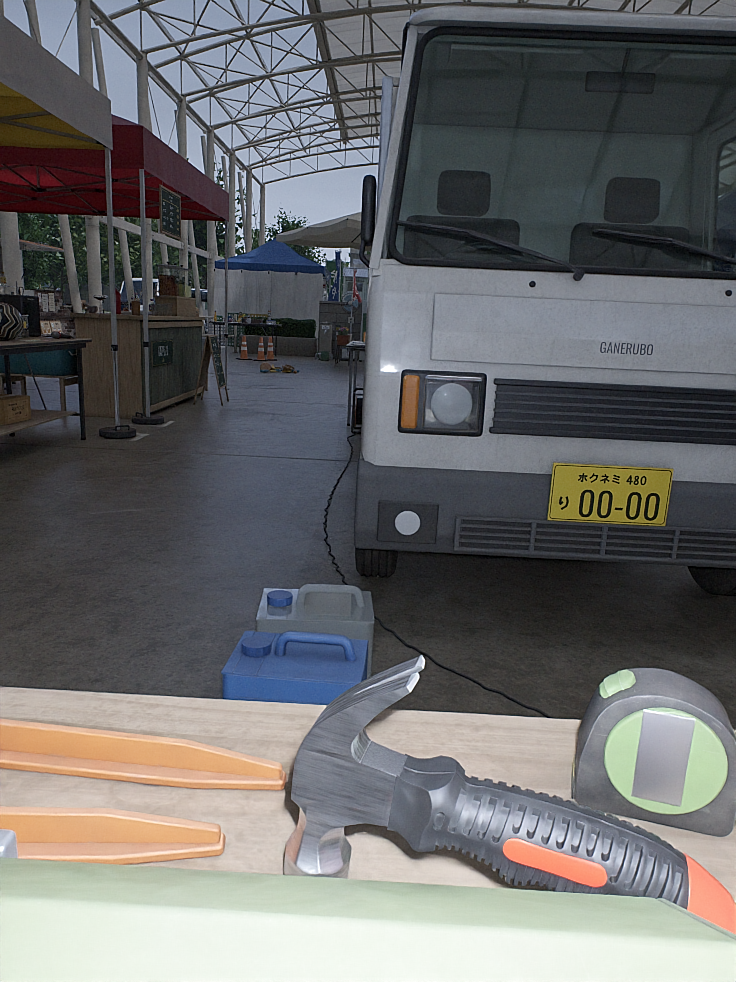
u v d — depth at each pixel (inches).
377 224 77.43
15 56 141.93
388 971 5.01
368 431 80.00
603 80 83.00
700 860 12.74
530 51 81.55
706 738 12.83
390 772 10.69
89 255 538.63
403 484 80.05
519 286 76.36
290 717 16.66
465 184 117.63
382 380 78.05
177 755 14.22
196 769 14.25
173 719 16.35
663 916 6.19
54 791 13.76
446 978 4.97
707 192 115.35
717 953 5.28
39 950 5.04
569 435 78.29
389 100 122.31
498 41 80.78
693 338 75.96
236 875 6.93
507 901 6.44
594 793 13.78
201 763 14.21
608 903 6.62
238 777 14.11
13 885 5.90
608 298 76.07
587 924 5.71
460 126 120.51
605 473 78.74
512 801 10.32
